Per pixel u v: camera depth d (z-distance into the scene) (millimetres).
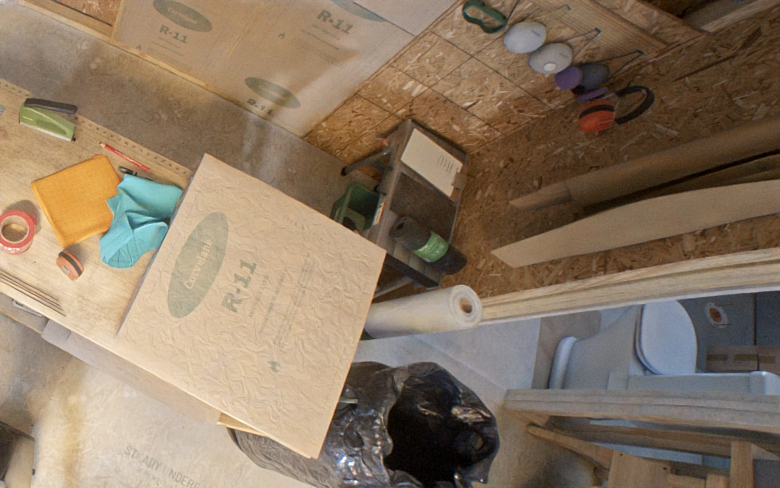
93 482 1767
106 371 1554
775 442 1125
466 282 1415
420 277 1473
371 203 1948
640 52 963
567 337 1886
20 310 1690
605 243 931
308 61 1746
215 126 2144
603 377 1596
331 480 1225
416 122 1608
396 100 1651
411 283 1695
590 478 1755
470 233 1489
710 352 1886
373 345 1903
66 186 1179
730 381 1170
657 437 1378
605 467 1734
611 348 1601
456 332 1918
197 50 2015
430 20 1316
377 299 1863
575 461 1775
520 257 1156
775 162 659
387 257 1485
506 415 1830
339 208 1949
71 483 1766
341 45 1599
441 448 1173
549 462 1776
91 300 1124
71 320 1112
